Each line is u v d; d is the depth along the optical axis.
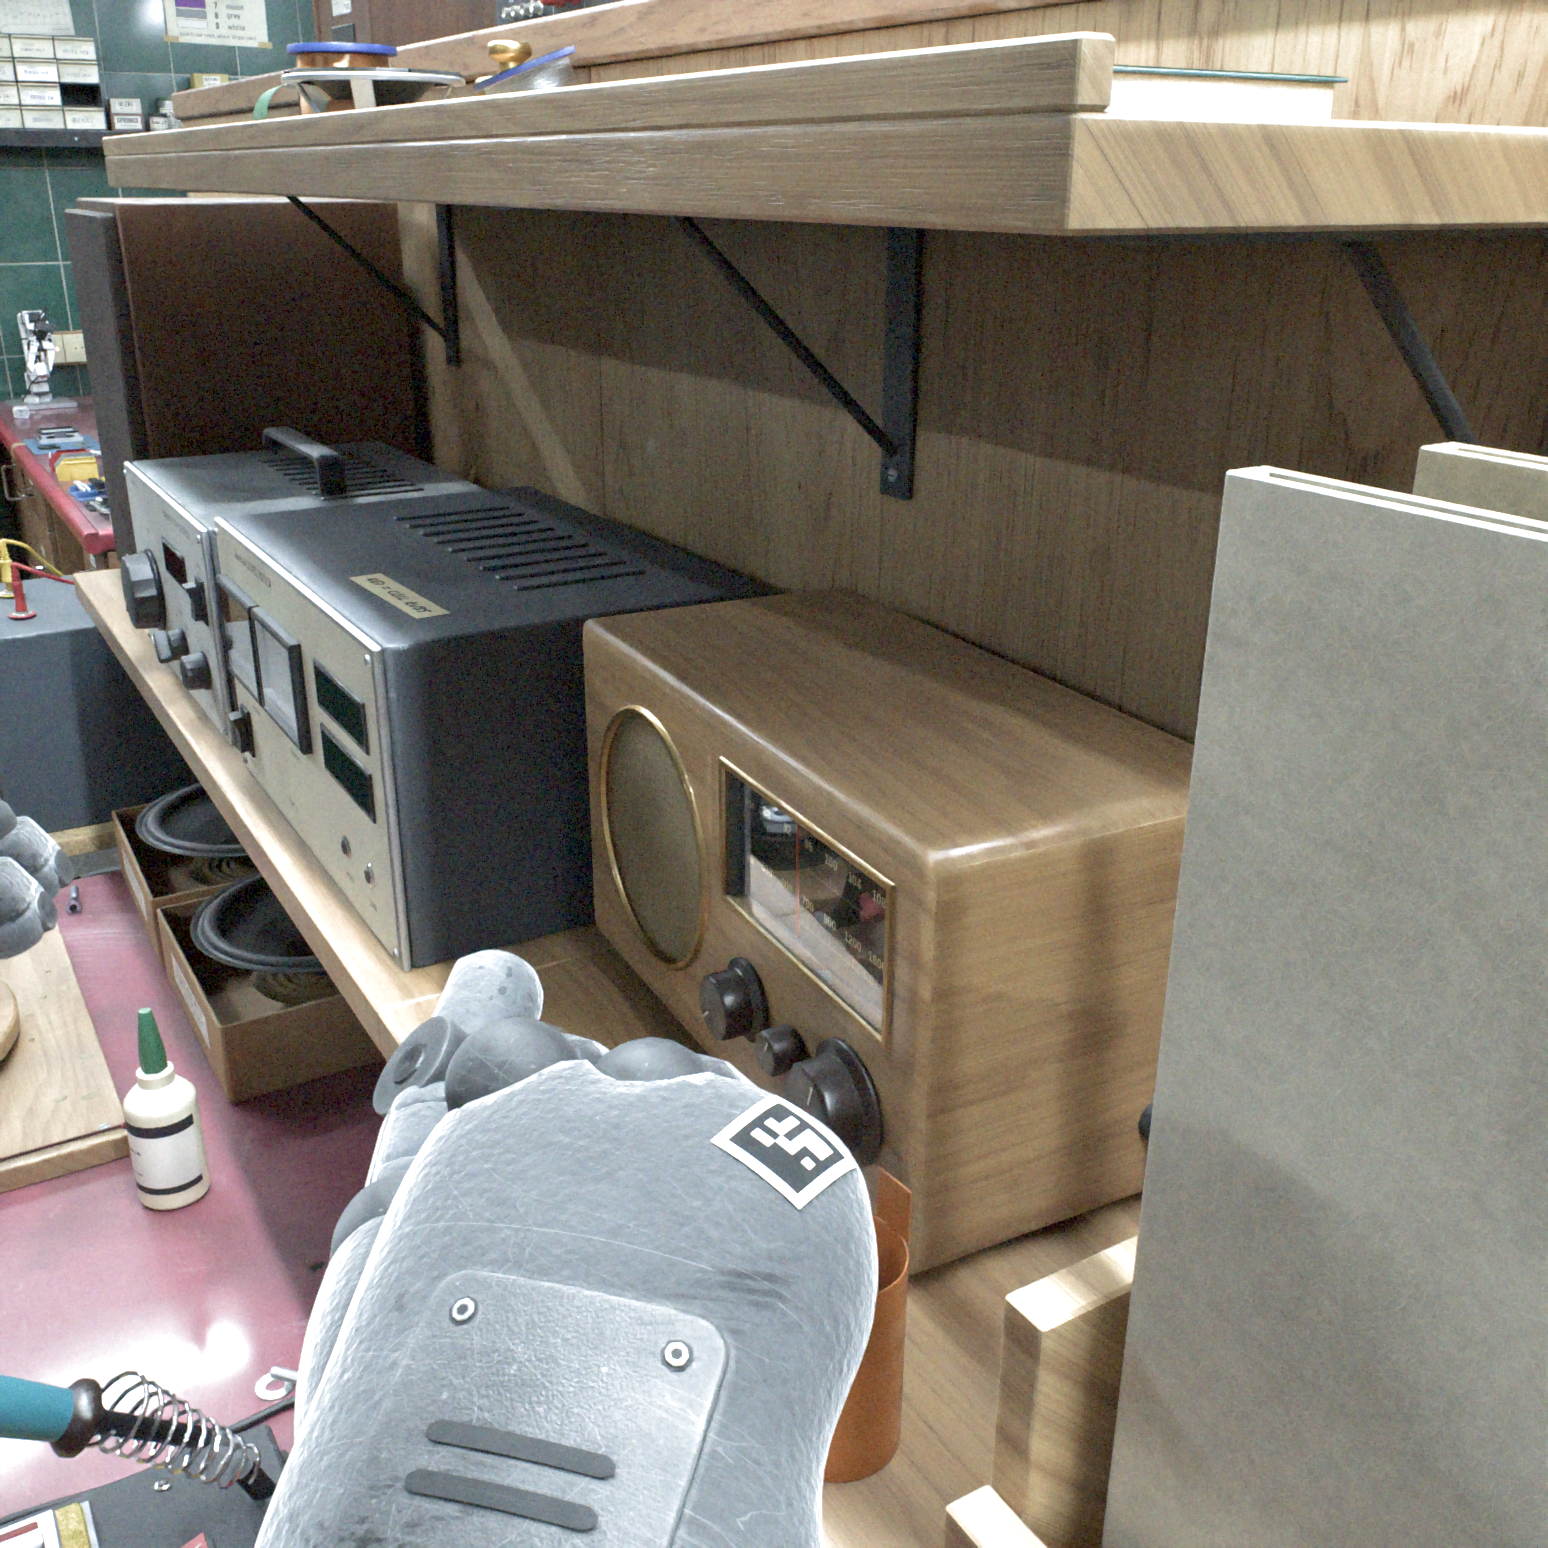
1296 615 0.228
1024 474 0.626
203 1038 1.121
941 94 0.280
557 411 1.023
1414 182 0.299
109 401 1.188
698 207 0.363
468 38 1.020
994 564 0.654
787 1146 0.178
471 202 0.486
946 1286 0.479
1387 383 0.471
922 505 0.690
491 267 1.075
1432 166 0.301
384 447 1.144
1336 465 0.493
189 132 0.804
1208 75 0.397
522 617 0.653
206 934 1.135
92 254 1.127
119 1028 1.166
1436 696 0.209
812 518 0.772
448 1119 0.189
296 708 0.724
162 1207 0.958
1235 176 0.274
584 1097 0.184
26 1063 1.087
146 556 1.043
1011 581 0.646
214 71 4.655
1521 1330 0.217
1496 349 0.438
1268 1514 0.270
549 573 0.724
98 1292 0.891
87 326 1.215
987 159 0.273
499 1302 0.161
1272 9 0.482
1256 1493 0.272
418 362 1.247
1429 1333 0.231
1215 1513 0.283
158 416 1.131
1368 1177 0.236
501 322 1.078
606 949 0.687
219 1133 1.039
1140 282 0.551
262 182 0.697
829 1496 0.402
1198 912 0.257
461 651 0.630
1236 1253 0.265
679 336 0.857
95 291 1.147
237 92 1.555
